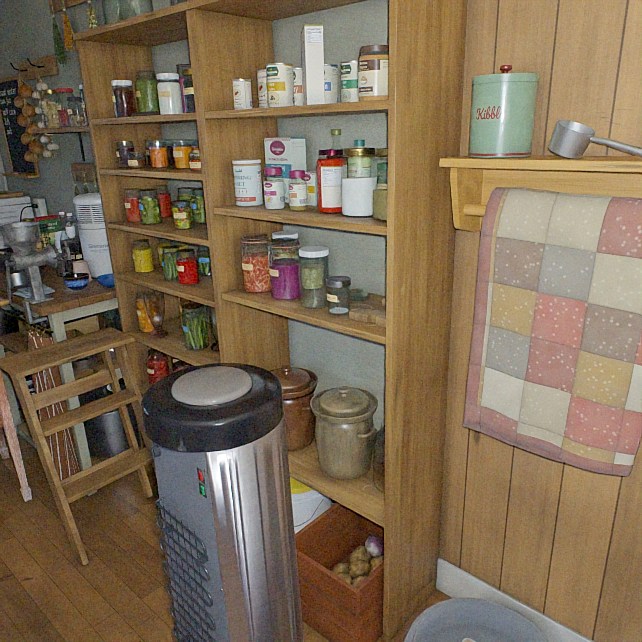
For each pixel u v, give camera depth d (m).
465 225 1.381
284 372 1.926
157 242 2.398
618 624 1.497
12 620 1.841
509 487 1.614
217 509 1.037
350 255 1.792
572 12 1.182
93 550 2.141
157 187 2.344
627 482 1.376
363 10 1.522
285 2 1.497
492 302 1.318
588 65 1.188
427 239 1.407
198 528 1.104
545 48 1.236
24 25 2.859
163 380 1.150
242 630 1.136
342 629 1.679
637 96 1.144
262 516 1.085
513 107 1.185
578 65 1.201
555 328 1.236
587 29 1.172
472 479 1.697
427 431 1.627
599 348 1.184
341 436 1.715
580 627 1.580
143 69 2.194
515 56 1.283
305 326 2.030
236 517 1.052
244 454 1.023
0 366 2.022
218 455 1.003
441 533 1.845
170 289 2.028
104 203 2.187
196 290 2.005
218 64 1.634
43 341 2.225
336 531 1.965
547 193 1.211
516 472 1.585
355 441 1.724
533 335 1.271
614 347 1.164
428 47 1.242
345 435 1.714
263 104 1.706
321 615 1.730
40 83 2.757
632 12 1.111
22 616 1.855
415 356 1.484
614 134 1.191
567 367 1.244
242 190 1.700
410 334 1.441
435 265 1.464
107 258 2.493
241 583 1.100
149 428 1.033
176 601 1.244
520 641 1.653
